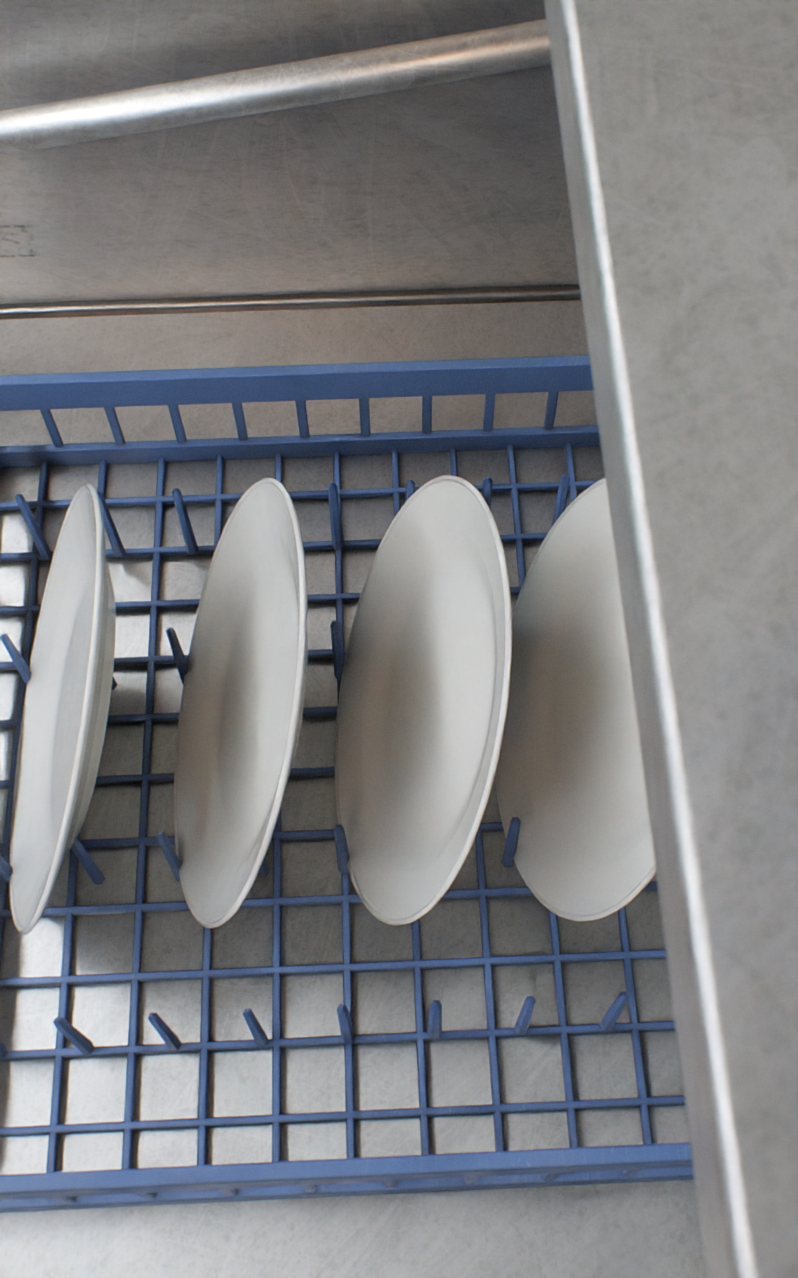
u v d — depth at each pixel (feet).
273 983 2.670
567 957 2.690
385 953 2.719
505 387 3.044
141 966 2.706
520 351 3.412
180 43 2.788
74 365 3.390
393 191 3.174
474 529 2.409
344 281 3.436
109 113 2.778
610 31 1.090
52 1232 2.484
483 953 2.698
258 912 2.757
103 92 2.888
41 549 3.063
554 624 2.793
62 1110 2.581
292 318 3.459
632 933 2.738
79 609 2.693
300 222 3.248
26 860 2.651
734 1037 0.730
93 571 2.584
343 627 3.032
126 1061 2.623
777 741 0.809
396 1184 2.447
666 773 0.807
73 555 2.699
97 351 3.410
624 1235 2.484
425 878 2.384
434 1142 2.556
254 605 2.651
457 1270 2.457
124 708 2.963
